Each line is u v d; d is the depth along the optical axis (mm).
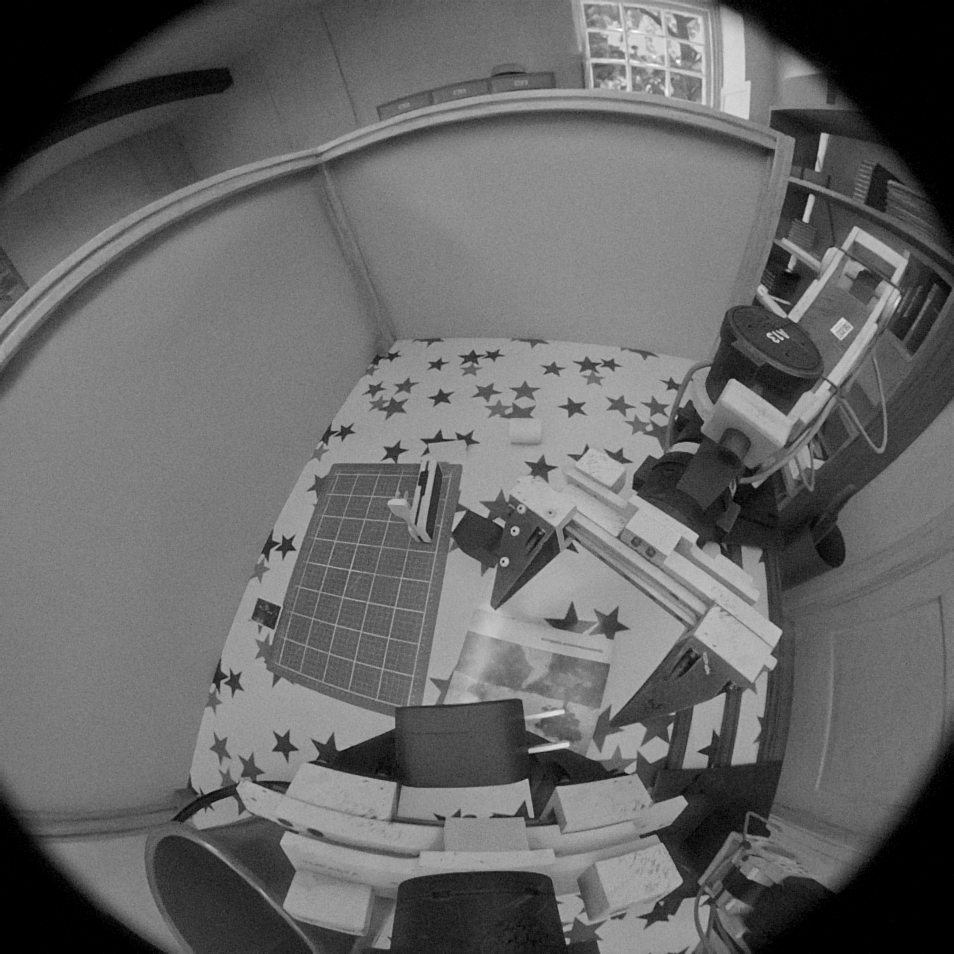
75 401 188
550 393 643
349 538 539
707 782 204
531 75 538
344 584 493
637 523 147
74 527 204
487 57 602
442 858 52
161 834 87
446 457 588
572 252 528
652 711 111
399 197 494
